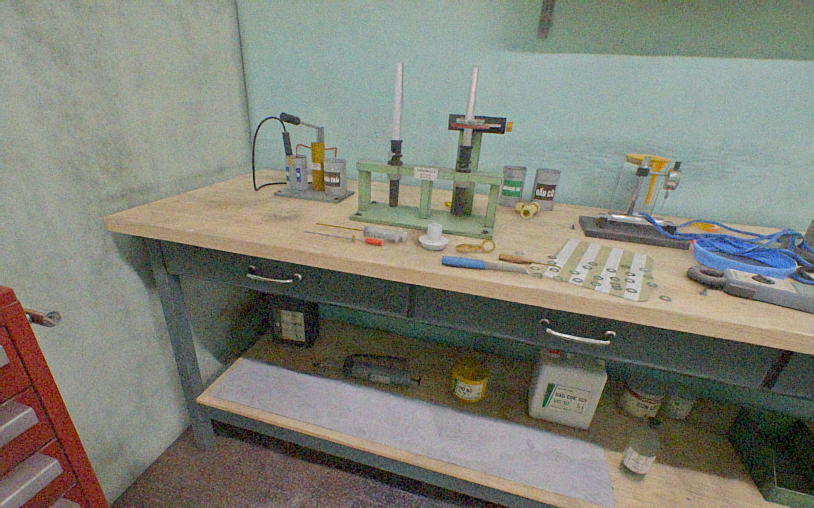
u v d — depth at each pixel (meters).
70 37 0.883
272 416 1.229
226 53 1.349
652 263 0.862
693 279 0.777
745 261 0.895
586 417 1.208
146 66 1.072
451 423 1.236
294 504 1.226
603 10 1.078
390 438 1.171
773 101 1.056
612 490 1.055
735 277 0.747
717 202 1.188
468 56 1.216
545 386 1.204
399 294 0.887
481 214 1.150
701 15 1.026
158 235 0.946
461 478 1.082
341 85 1.361
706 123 1.117
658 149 1.175
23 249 0.864
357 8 1.248
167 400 1.353
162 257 1.058
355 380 1.397
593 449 1.171
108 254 1.057
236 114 1.448
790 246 0.898
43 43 0.836
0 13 0.761
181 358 1.211
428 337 1.696
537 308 0.806
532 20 1.133
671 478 1.097
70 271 0.968
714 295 0.740
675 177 0.971
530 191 1.328
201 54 1.246
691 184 1.188
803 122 1.056
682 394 1.286
